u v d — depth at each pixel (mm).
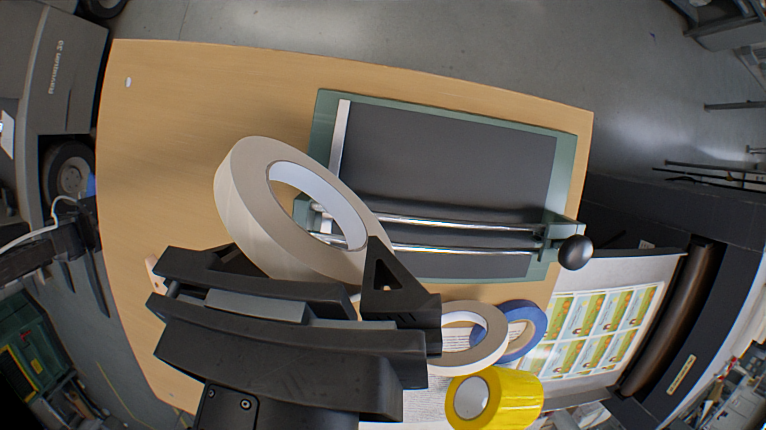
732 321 256
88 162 907
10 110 407
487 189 333
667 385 333
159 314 64
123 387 905
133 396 918
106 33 905
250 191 120
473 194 331
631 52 1468
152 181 291
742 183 1874
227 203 112
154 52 289
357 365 58
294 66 320
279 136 318
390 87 336
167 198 295
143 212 287
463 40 1300
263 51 314
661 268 501
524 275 344
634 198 785
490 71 1320
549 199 348
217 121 306
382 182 316
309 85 323
